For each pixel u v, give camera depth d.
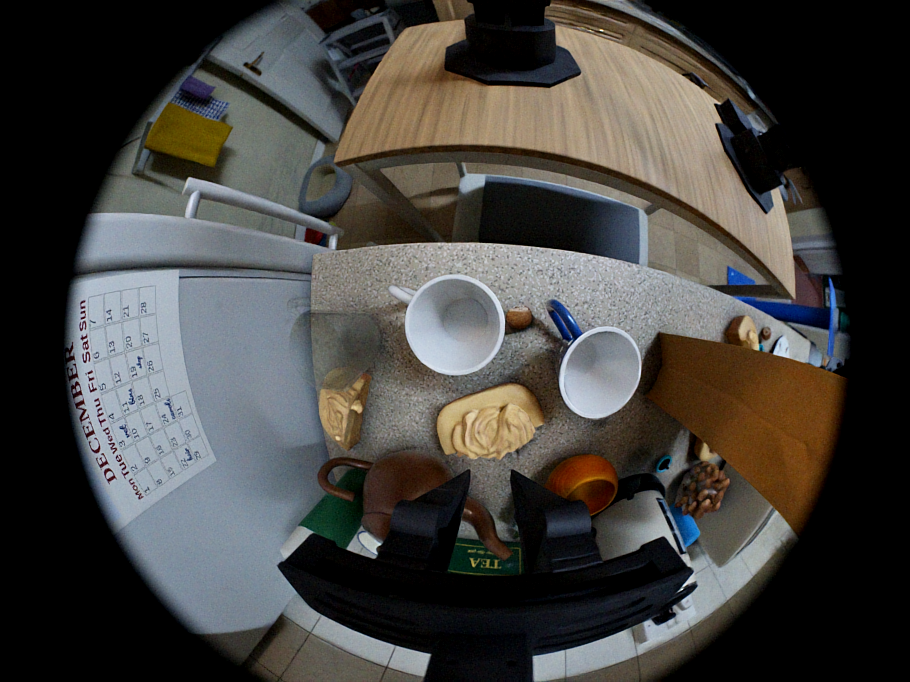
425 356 0.193
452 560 0.272
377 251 0.259
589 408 0.182
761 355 0.059
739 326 0.156
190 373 0.118
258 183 0.735
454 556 0.281
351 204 1.155
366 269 0.265
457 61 0.148
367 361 0.287
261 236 0.192
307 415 0.313
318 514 0.213
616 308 0.223
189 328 0.116
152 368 0.070
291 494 0.250
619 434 0.247
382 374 0.287
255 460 0.197
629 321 0.222
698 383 0.143
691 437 0.223
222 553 0.086
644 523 0.170
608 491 0.214
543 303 0.238
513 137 0.179
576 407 0.177
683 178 0.140
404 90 0.179
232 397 0.175
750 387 0.070
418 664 0.097
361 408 0.259
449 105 0.179
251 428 0.199
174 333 0.097
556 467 0.245
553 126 0.167
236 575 0.084
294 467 0.269
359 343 0.285
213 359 0.150
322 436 0.348
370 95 0.185
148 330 0.065
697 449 0.209
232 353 0.177
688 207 0.153
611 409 0.170
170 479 0.065
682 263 0.872
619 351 0.183
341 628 0.141
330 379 0.268
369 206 1.140
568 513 0.068
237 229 0.154
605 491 0.220
